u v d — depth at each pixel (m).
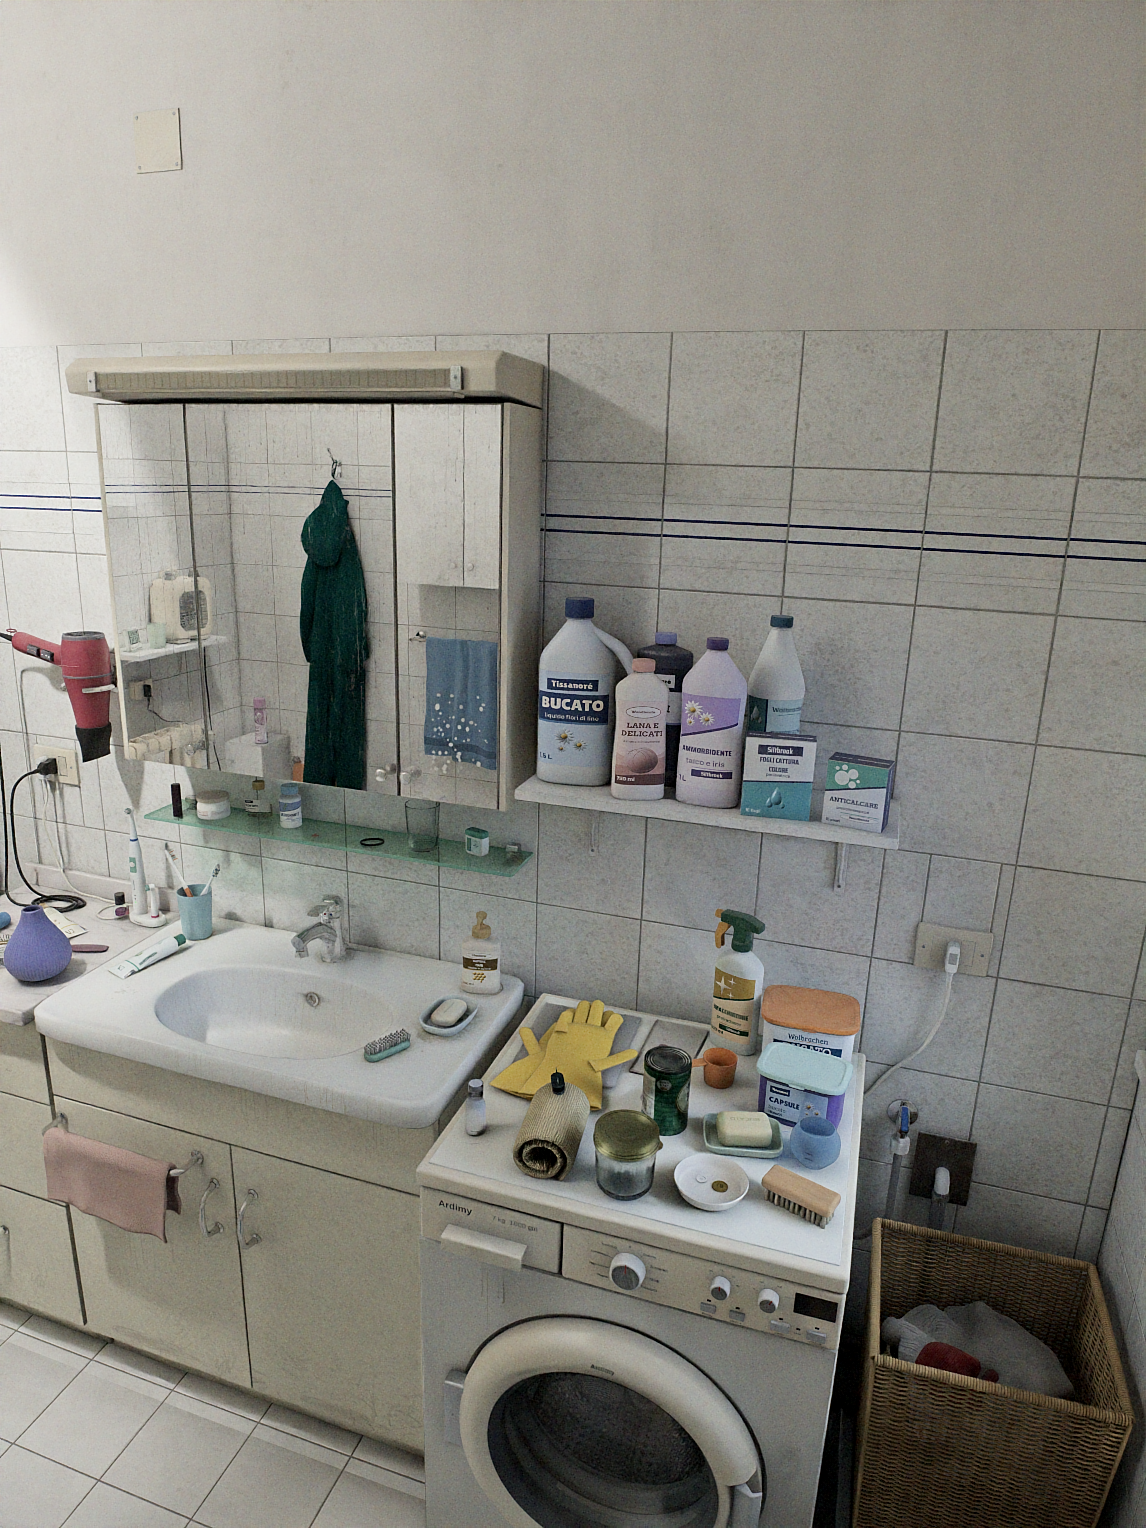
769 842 1.696
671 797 1.582
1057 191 1.336
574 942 1.866
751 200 1.459
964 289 1.402
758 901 1.730
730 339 1.512
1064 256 1.353
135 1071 1.723
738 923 1.634
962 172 1.366
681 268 1.514
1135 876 1.522
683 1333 1.311
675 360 1.545
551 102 1.511
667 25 1.434
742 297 1.498
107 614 2.019
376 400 1.609
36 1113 1.839
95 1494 1.736
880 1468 1.490
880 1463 1.544
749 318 1.502
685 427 1.566
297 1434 1.868
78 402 1.912
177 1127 1.726
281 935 2.056
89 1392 1.935
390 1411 1.741
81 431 1.927
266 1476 1.784
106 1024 1.704
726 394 1.534
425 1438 1.522
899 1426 1.517
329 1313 1.725
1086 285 1.354
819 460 1.516
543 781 1.645
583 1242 1.320
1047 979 1.605
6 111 1.810
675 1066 1.449
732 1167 1.373
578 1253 1.327
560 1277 1.354
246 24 1.628
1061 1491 1.405
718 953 1.779
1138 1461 1.362
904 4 1.336
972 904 1.613
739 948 1.637
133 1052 1.663
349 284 1.687
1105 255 1.337
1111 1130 1.634
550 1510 1.445
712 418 1.550
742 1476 1.289
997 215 1.366
